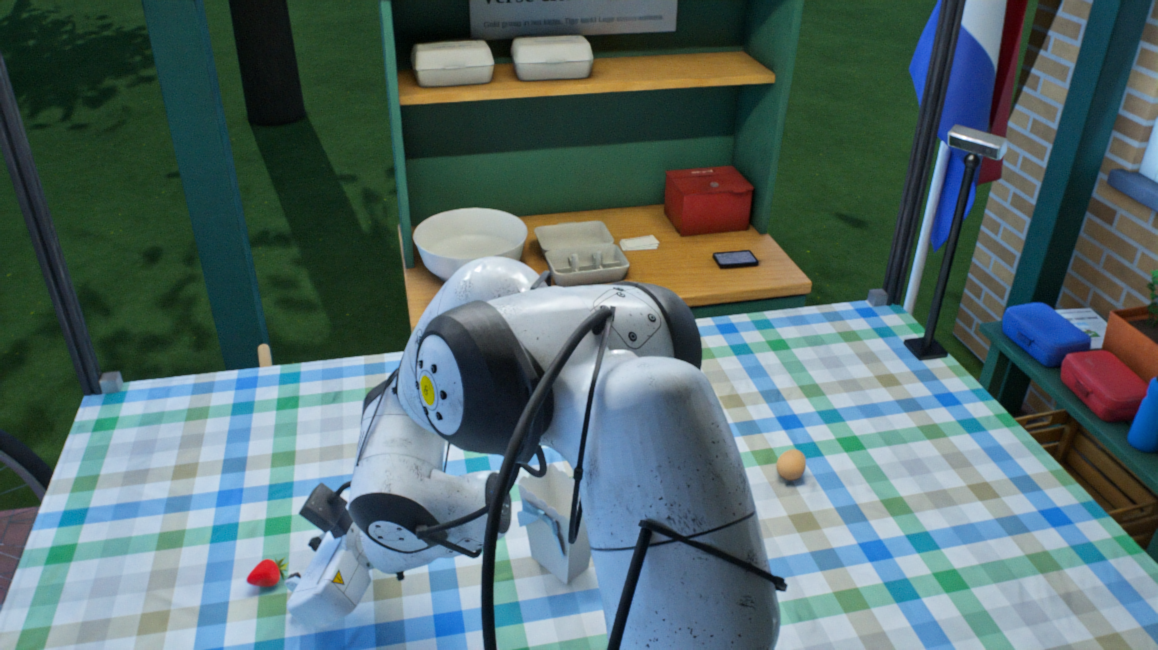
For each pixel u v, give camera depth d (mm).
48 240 1361
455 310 602
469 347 576
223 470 1362
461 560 1215
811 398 1535
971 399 1535
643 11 1886
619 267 1797
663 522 528
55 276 1400
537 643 1101
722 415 568
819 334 1708
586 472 561
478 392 570
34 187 1316
